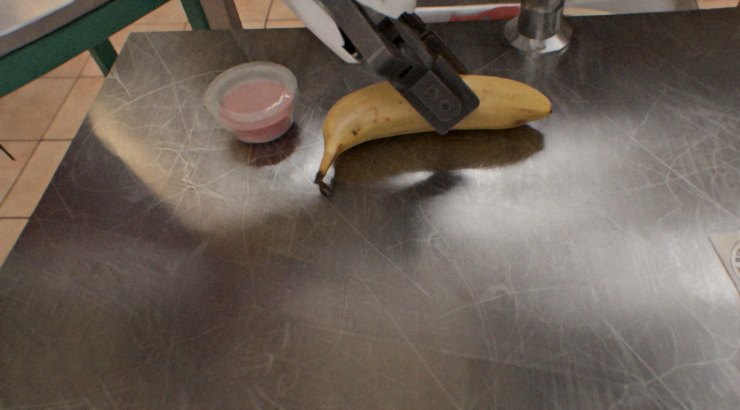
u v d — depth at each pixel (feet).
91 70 6.381
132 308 1.005
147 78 1.405
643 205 1.060
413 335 0.932
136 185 1.186
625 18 1.411
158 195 1.165
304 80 1.359
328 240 1.064
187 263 1.055
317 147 1.218
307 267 1.030
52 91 6.196
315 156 1.202
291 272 1.026
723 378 0.856
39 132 5.800
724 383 0.851
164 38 1.504
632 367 0.875
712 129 1.164
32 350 0.970
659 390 0.851
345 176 1.160
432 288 0.984
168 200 1.155
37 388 0.927
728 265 0.968
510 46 1.368
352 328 0.948
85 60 6.503
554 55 1.346
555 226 1.045
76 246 1.099
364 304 0.974
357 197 1.123
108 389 0.916
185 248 1.077
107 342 0.968
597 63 1.316
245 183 1.168
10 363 0.959
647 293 0.949
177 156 1.231
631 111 1.213
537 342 0.910
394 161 1.176
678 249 0.997
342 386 0.889
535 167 1.137
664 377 0.862
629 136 1.169
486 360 0.898
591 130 1.188
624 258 0.993
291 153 1.212
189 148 1.243
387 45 0.893
